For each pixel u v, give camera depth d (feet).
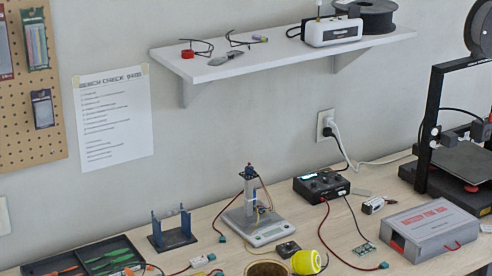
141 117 5.919
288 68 6.666
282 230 6.195
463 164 7.128
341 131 7.471
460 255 5.989
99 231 6.148
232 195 6.914
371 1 6.446
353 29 5.860
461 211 6.259
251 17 6.168
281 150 7.059
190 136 6.310
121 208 6.186
